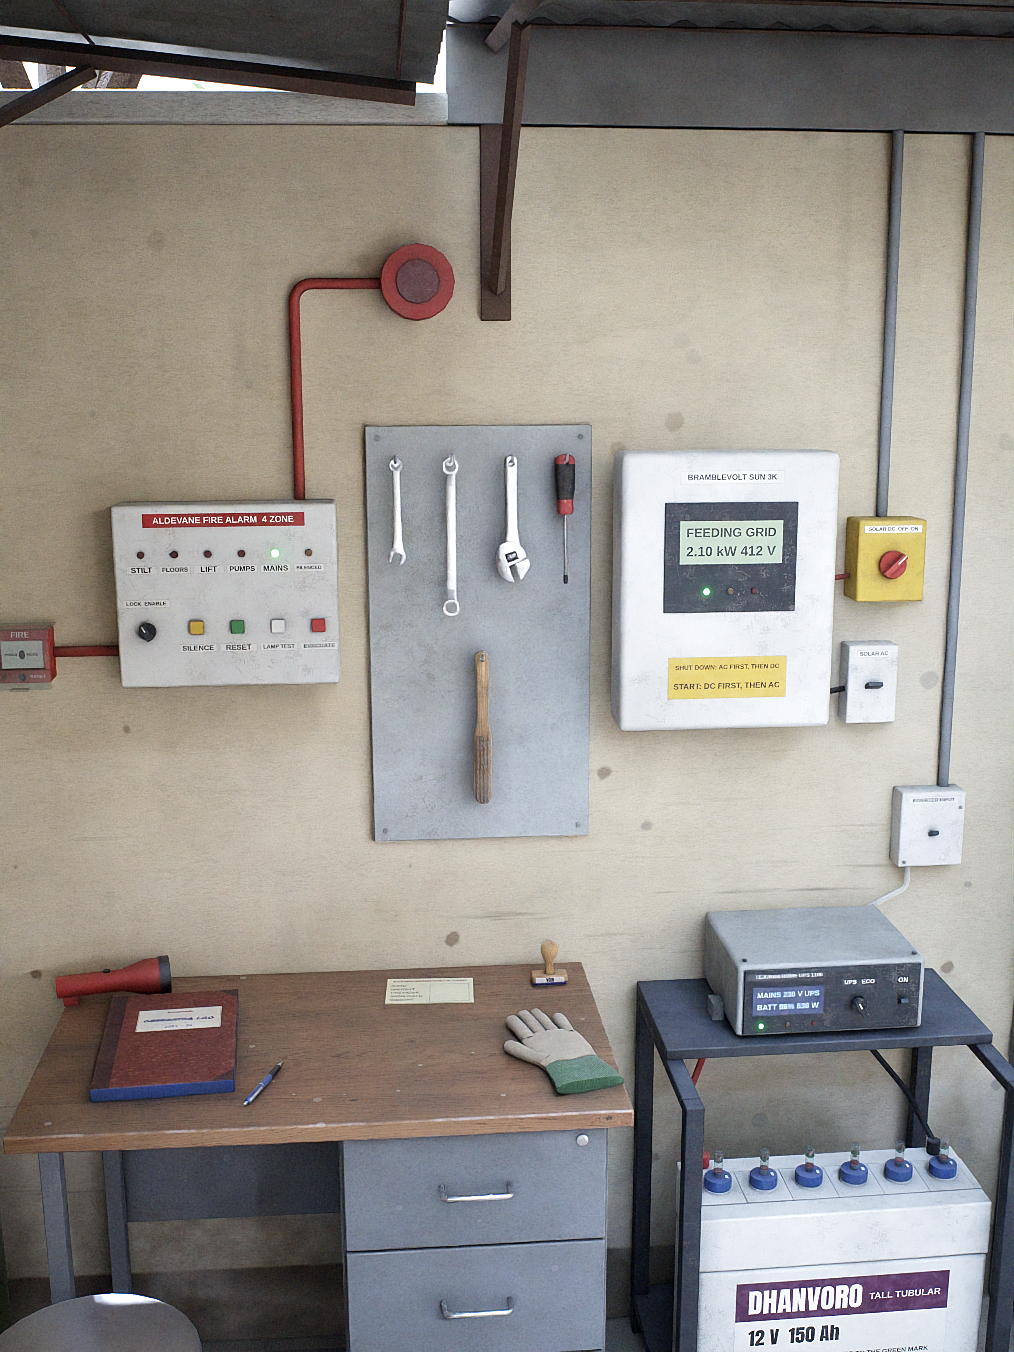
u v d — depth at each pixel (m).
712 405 2.473
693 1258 2.291
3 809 2.507
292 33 2.017
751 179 2.401
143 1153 2.603
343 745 2.538
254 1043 2.324
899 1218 2.351
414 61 2.115
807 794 2.635
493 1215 2.155
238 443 2.415
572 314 2.420
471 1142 2.127
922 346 2.484
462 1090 2.171
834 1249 2.352
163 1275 2.720
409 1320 2.180
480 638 2.502
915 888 2.693
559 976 2.542
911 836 2.617
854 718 2.560
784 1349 2.383
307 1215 2.720
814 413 2.492
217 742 2.517
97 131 2.293
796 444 2.500
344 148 2.333
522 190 2.371
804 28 2.300
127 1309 1.909
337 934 2.609
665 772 2.602
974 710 2.631
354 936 2.613
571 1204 2.163
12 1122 2.074
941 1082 2.784
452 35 2.293
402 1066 2.247
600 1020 2.404
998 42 2.370
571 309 2.418
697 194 2.398
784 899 2.674
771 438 2.494
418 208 2.363
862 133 2.401
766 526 2.368
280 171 2.331
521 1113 2.103
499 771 2.555
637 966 2.675
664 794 2.610
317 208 2.348
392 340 2.403
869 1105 2.780
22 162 2.292
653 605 2.382
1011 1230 2.335
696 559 2.369
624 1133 2.744
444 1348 2.195
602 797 2.601
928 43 2.361
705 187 2.397
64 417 2.380
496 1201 2.151
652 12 2.223
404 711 2.517
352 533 2.463
